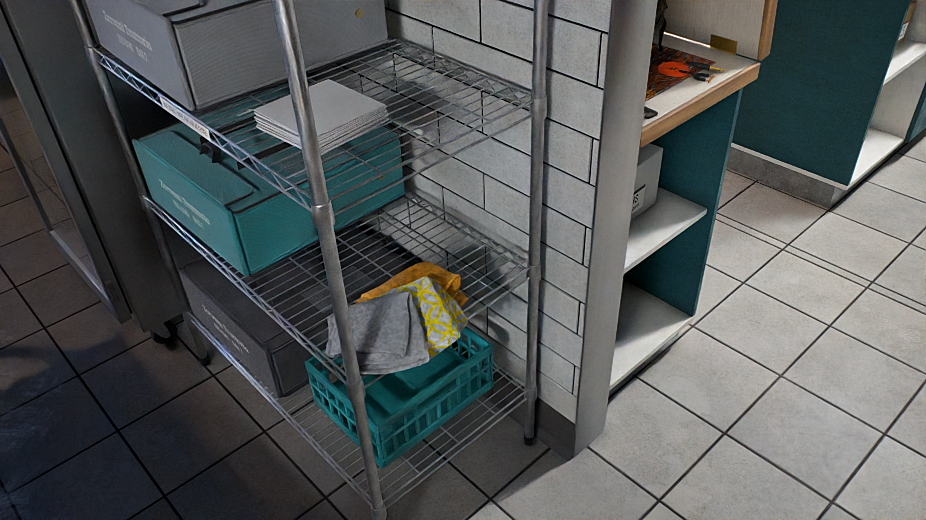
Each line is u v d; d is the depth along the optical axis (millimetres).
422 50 1589
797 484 1888
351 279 1982
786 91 2740
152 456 2033
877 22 2404
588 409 1899
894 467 1917
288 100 1338
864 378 2157
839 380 2154
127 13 1412
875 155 2893
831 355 2233
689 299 2190
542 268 1708
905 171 3012
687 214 1972
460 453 2003
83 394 2223
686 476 1919
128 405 2182
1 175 3262
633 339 2151
